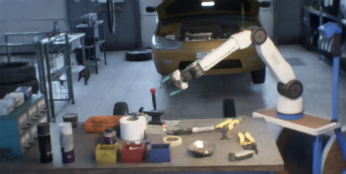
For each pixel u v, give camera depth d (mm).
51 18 11393
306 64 8871
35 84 6028
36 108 2888
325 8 8477
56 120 6206
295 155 3351
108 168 2454
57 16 11372
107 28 11420
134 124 2805
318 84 7384
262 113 3245
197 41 6508
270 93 7001
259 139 2740
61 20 11388
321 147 2931
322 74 8034
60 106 6863
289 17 11075
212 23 7198
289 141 3425
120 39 11463
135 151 2472
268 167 2394
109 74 8877
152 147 2632
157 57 6678
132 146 2641
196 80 8052
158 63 6698
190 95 7111
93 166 2472
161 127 3033
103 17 11364
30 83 5948
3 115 2616
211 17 7038
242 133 2852
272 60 2985
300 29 11123
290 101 3058
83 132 3014
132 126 2807
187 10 6918
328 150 3054
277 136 3368
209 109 6356
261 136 2786
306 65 8809
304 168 3315
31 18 11425
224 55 2872
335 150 3097
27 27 11484
